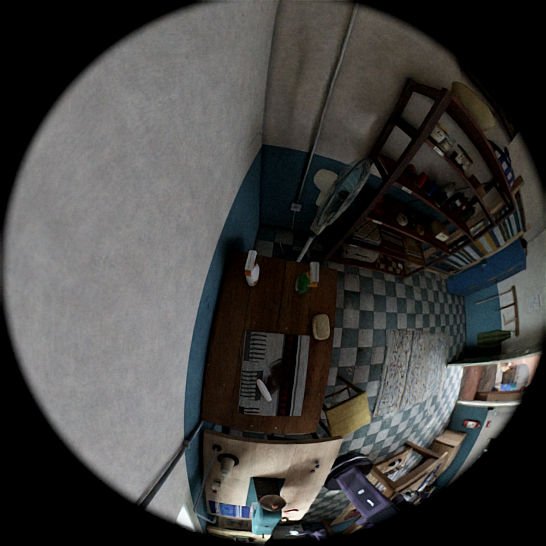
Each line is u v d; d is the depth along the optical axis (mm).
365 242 1226
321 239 1756
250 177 818
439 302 1658
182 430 270
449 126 280
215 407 472
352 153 799
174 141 178
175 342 320
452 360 1277
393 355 1315
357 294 1555
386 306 1539
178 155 206
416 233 920
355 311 1483
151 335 225
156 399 200
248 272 490
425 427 809
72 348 52
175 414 260
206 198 380
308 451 402
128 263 163
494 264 782
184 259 339
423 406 1002
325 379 573
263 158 966
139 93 56
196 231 373
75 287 71
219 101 230
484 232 503
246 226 1040
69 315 58
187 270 363
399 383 1177
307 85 442
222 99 236
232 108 306
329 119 620
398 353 1325
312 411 506
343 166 915
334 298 721
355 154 799
